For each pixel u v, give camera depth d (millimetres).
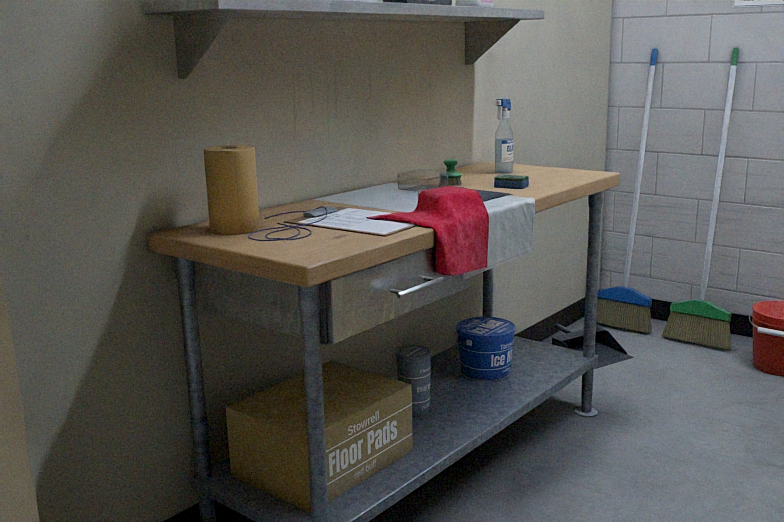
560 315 3796
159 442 2093
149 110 1926
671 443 2713
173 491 2152
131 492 2047
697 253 3750
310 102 2336
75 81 1770
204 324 2152
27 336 1770
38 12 1684
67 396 1867
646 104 3688
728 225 3633
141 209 1949
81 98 1787
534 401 2568
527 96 3278
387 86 2591
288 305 1799
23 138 1699
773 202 3491
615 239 3996
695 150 3656
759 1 3353
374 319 1834
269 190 2263
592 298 2828
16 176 1699
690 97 3620
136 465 2047
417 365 2393
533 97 3316
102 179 1856
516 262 3406
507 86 3149
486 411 2478
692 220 3732
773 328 3194
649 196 3839
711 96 3561
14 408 1615
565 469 2562
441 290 2027
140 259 1968
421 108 2746
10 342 1589
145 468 2070
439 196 2063
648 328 3732
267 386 2369
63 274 1816
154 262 2001
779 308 3384
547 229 3578
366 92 2517
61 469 1882
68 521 1917
